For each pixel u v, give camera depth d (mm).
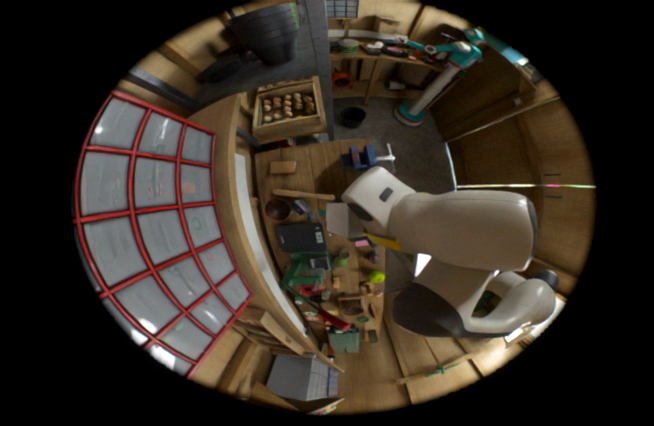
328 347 685
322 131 591
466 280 85
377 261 593
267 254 676
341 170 621
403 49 473
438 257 97
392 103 1393
